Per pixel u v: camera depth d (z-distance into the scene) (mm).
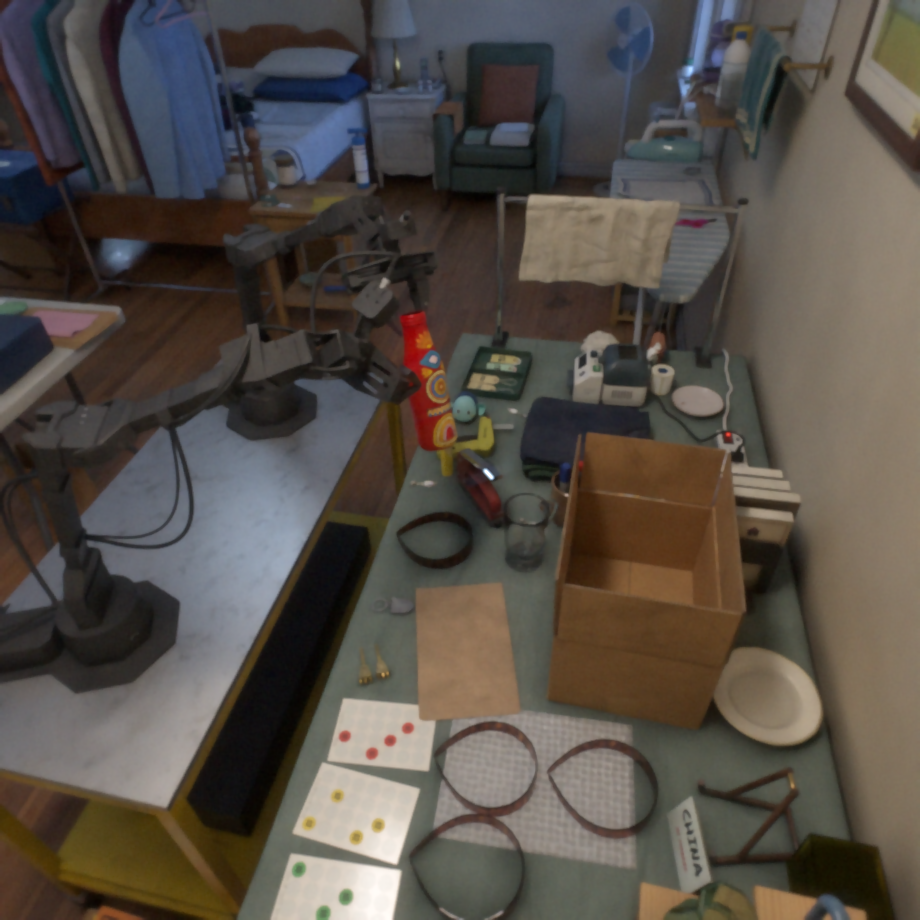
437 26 4558
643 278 1651
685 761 984
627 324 3385
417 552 1301
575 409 1535
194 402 850
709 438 1455
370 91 4605
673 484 1126
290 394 1544
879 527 961
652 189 2347
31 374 1811
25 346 1801
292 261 4041
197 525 1328
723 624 850
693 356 1796
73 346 1912
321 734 1029
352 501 2474
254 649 1134
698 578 1172
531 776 973
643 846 900
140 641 1108
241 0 4690
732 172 2372
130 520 1343
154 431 2820
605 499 1175
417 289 1078
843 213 1243
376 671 1104
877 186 1102
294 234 1191
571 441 1459
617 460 1124
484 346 1818
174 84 2847
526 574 1253
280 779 1497
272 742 1458
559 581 916
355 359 881
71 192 3462
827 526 1152
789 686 1060
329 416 1586
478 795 955
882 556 942
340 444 1507
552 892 862
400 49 4691
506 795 954
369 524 2080
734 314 2079
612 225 1573
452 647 1137
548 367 1774
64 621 1063
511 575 1252
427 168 4783
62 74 2669
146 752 984
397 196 4816
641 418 1512
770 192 1802
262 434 1527
